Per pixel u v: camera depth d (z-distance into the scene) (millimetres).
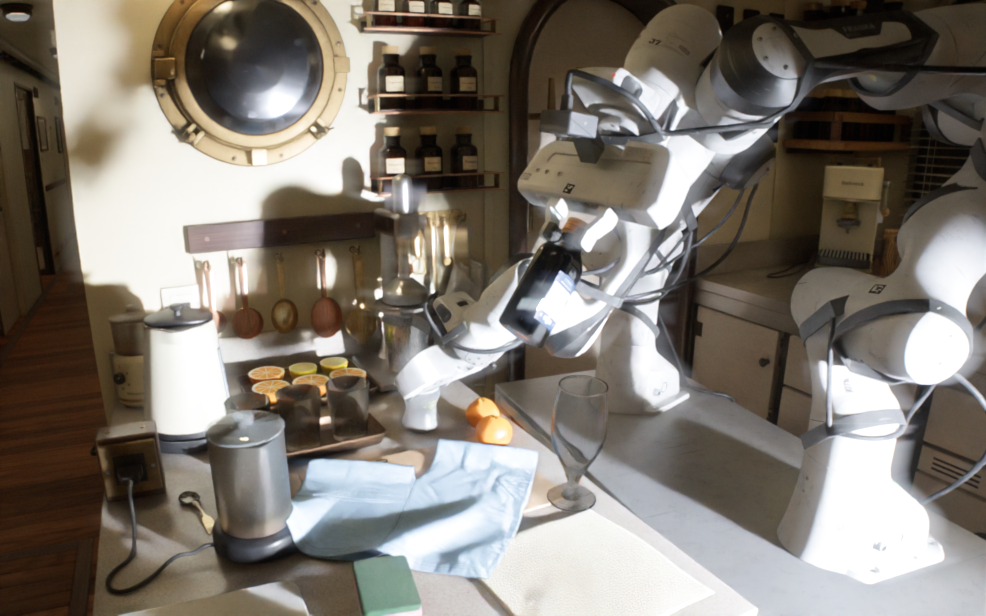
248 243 1382
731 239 1941
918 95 679
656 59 681
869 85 684
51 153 7237
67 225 8045
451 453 1044
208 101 1250
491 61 1507
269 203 1397
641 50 694
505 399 1442
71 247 8216
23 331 4706
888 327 687
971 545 827
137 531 855
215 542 801
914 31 619
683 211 1138
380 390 1320
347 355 1533
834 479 791
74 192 1240
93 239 1275
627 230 962
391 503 918
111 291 1312
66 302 5556
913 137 1843
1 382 3673
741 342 1757
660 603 696
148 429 932
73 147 1220
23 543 2144
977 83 693
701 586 718
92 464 2721
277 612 681
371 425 1166
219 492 780
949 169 2342
